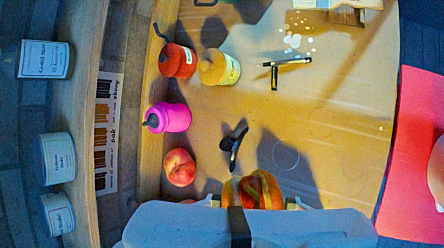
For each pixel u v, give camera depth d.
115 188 0.626
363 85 0.438
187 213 0.190
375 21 0.408
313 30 0.489
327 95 0.484
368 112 0.436
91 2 0.310
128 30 0.577
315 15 0.482
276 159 0.554
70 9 0.363
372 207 0.432
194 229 0.170
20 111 0.359
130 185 0.677
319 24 0.480
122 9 0.543
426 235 0.335
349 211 0.177
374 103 0.427
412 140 0.368
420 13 0.736
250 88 0.580
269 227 0.169
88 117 0.325
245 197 0.228
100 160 0.571
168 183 0.742
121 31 0.558
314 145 0.505
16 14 0.299
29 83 0.370
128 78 0.612
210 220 0.180
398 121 0.386
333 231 0.155
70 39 0.353
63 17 0.384
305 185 0.519
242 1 0.576
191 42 0.667
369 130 0.436
